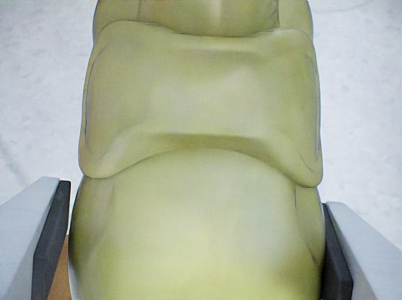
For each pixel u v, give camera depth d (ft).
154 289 0.491
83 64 1.185
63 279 0.953
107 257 0.498
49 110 1.142
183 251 0.491
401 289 0.448
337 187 1.076
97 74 0.534
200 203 0.492
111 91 0.520
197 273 0.491
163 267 0.491
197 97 0.505
